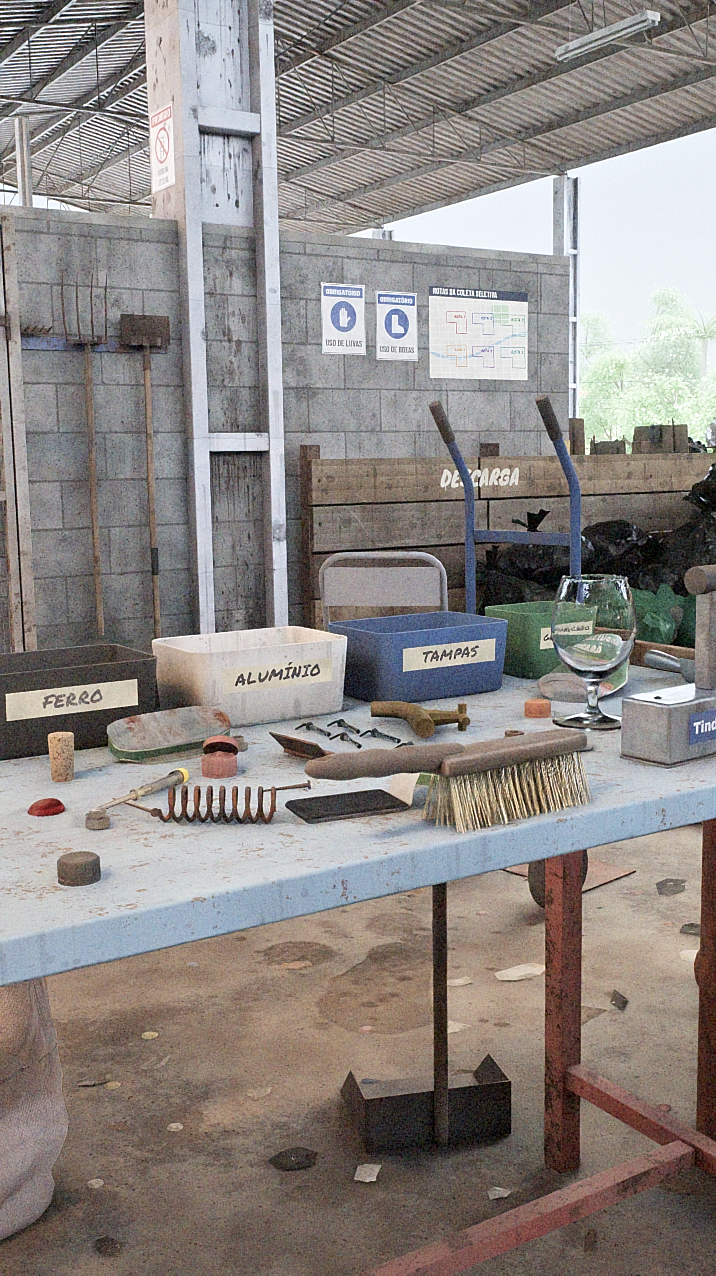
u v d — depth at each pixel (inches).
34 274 203.27
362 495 232.39
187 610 224.20
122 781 47.09
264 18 216.24
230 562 227.70
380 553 154.55
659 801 43.92
